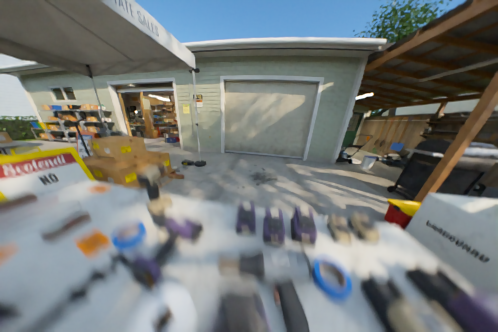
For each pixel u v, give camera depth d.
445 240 0.869
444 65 2.180
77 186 0.643
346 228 0.421
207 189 2.042
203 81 3.547
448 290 0.244
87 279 0.268
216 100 3.699
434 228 0.940
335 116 3.333
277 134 3.940
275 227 0.404
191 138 4.303
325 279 0.307
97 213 0.473
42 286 0.248
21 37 1.686
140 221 0.455
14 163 0.884
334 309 0.252
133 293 0.260
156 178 0.457
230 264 0.292
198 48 2.882
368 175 2.987
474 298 0.201
